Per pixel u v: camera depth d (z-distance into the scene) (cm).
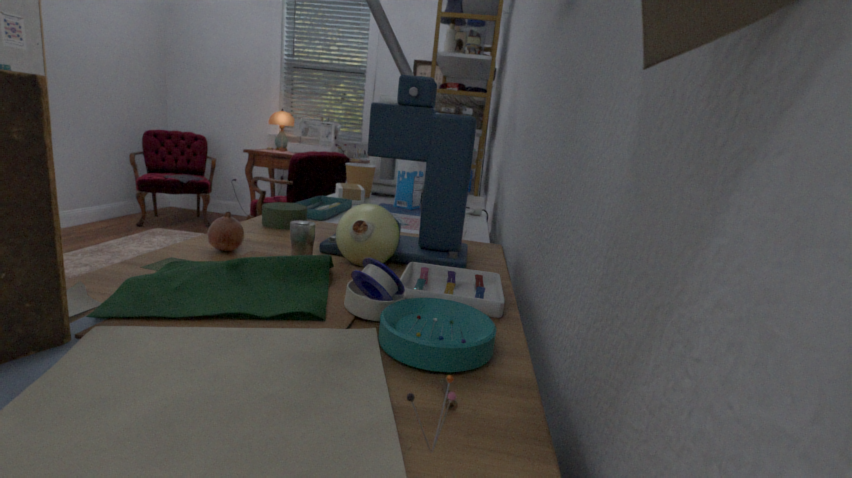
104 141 386.7
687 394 16.7
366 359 32.2
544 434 26.0
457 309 38.9
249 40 433.7
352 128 444.6
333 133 402.9
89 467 20.1
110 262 287.4
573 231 37.4
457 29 233.8
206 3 431.2
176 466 20.7
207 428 23.4
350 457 22.4
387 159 59.2
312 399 26.8
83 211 373.2
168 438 22.4
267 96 443.2
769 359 12.7
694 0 15.8
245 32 432.5
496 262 63.6
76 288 36.1
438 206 58.1
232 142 457.9
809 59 12.6
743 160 15.1
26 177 26.5
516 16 166.4
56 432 22.0
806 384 11.3
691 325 17.1
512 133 114.9
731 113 16.2
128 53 400.4
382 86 427.3
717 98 17.3
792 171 12.7
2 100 24.9
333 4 422.9
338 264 53.5
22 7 303.3
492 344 33.6
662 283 19.9
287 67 437.2
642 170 24.0
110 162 395.9
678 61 21.2
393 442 23.6
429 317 37.9
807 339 11.4
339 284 46.6
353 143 438.1
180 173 421.7
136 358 28.9
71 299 35.3
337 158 321.2
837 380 10.4
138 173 430.9
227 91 447.2
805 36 12.9
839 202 11.0
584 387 29.1
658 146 22.3
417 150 57.1
